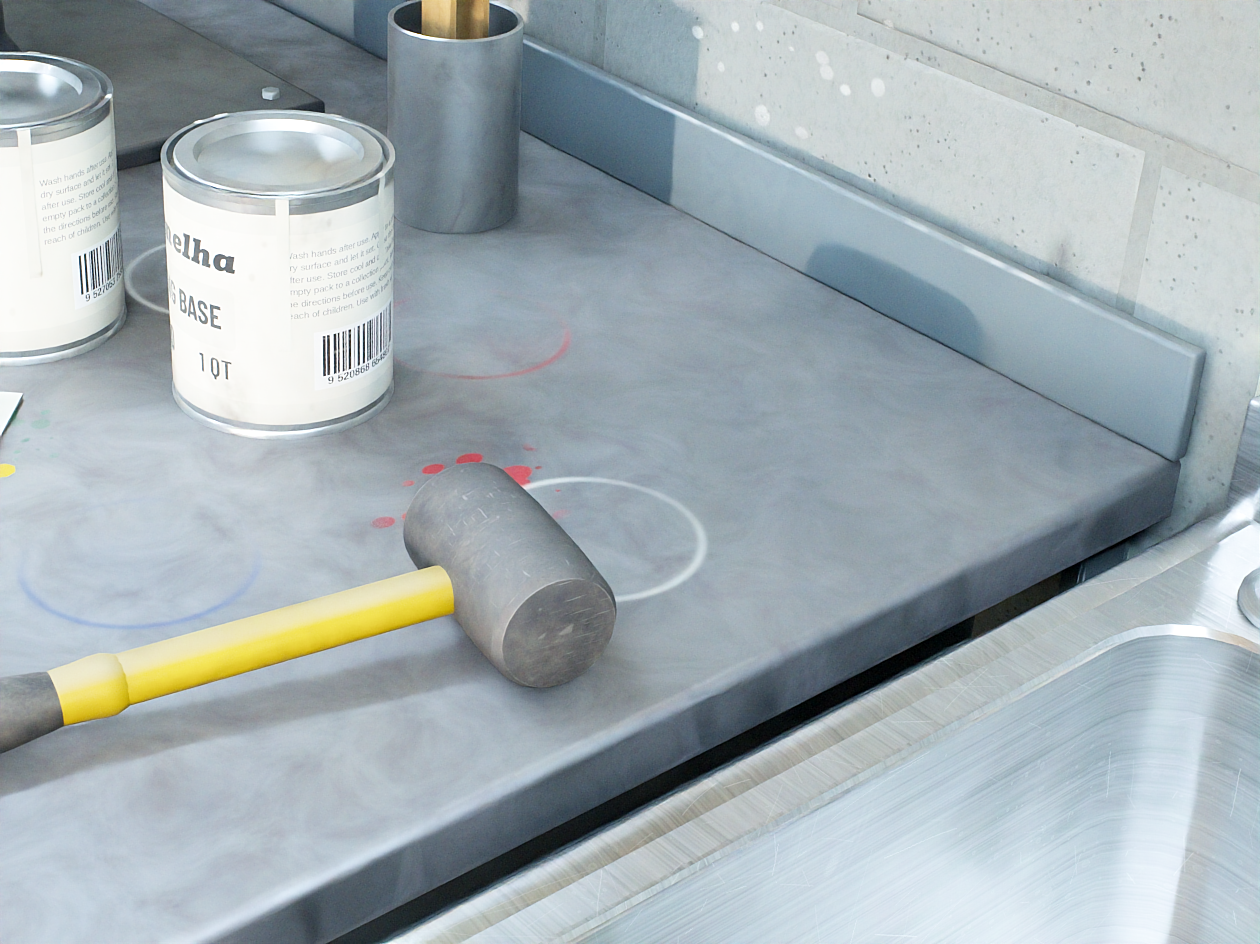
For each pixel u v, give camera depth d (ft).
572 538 3.311
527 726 2.911
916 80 3.886
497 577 2.912
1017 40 3.688
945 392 3.774
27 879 2.605
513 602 2.877
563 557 2.922
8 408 3.529
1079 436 3.668
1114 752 3.333
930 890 3.133
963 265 3.827
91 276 3.678
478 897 2.667
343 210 3.362
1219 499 3.654
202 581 3.158
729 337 3.904
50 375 3.649
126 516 3.294
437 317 3.907
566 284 4.050
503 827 2.830
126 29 4.924
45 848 2.653
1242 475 3.516
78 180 3.581
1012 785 3.179
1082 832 3.369
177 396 3.589
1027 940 3.378
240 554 3.223
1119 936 3.498
